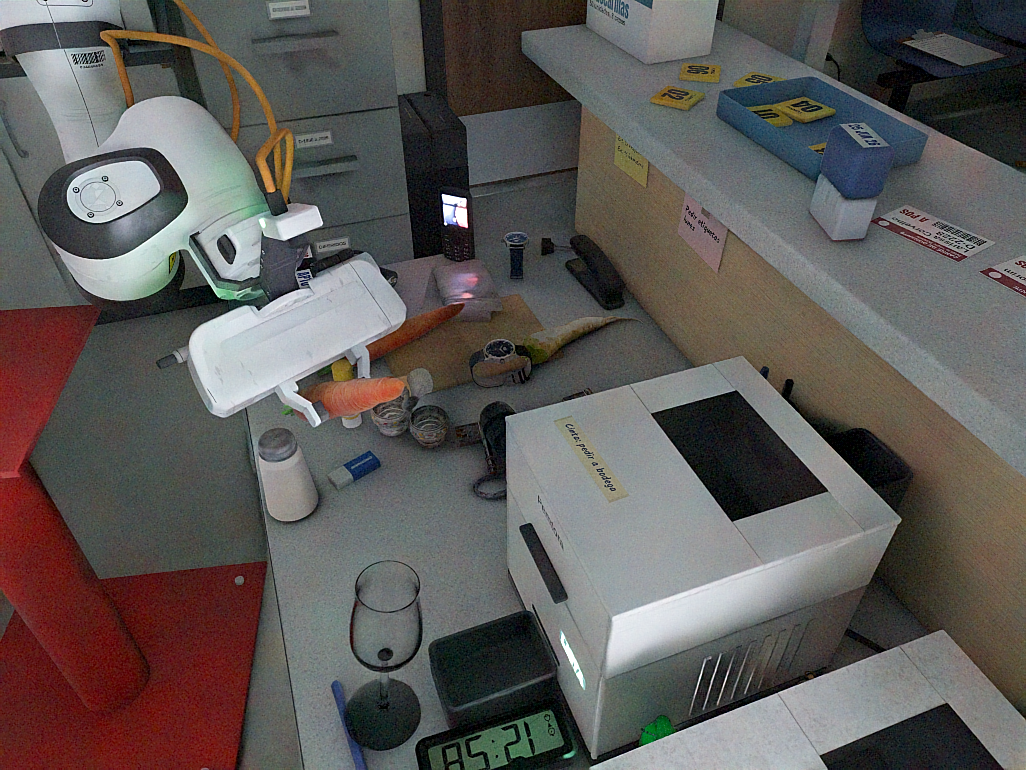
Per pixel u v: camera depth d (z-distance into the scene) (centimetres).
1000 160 327.1
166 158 67.5
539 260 130.3
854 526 57.8
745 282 92.9
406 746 68.8
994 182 77.0
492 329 114.7
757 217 72.0
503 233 283.6
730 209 74.9
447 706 66.9
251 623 160.0
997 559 67.7
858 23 315.3
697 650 59.9
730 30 114.3
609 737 64.0
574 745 65.8
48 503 119.1
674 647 58.1
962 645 73.9
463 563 83.5
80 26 69.4
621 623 52.9
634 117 90.1
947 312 60.5
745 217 73.0
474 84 284.2
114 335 236.5
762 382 70.2
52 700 148.2
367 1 185.1
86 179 63.8
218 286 68.2
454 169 250.2
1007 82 364.7
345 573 82.6
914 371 57.8
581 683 63.2
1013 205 73.4
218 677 151.2
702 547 56.3
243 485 190.3
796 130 86.2
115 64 74.7
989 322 59.4
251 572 169.5
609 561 55.3
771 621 61.5
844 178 65.2
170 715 145.7
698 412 75.4
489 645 75.0
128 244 64.9
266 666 154.2
